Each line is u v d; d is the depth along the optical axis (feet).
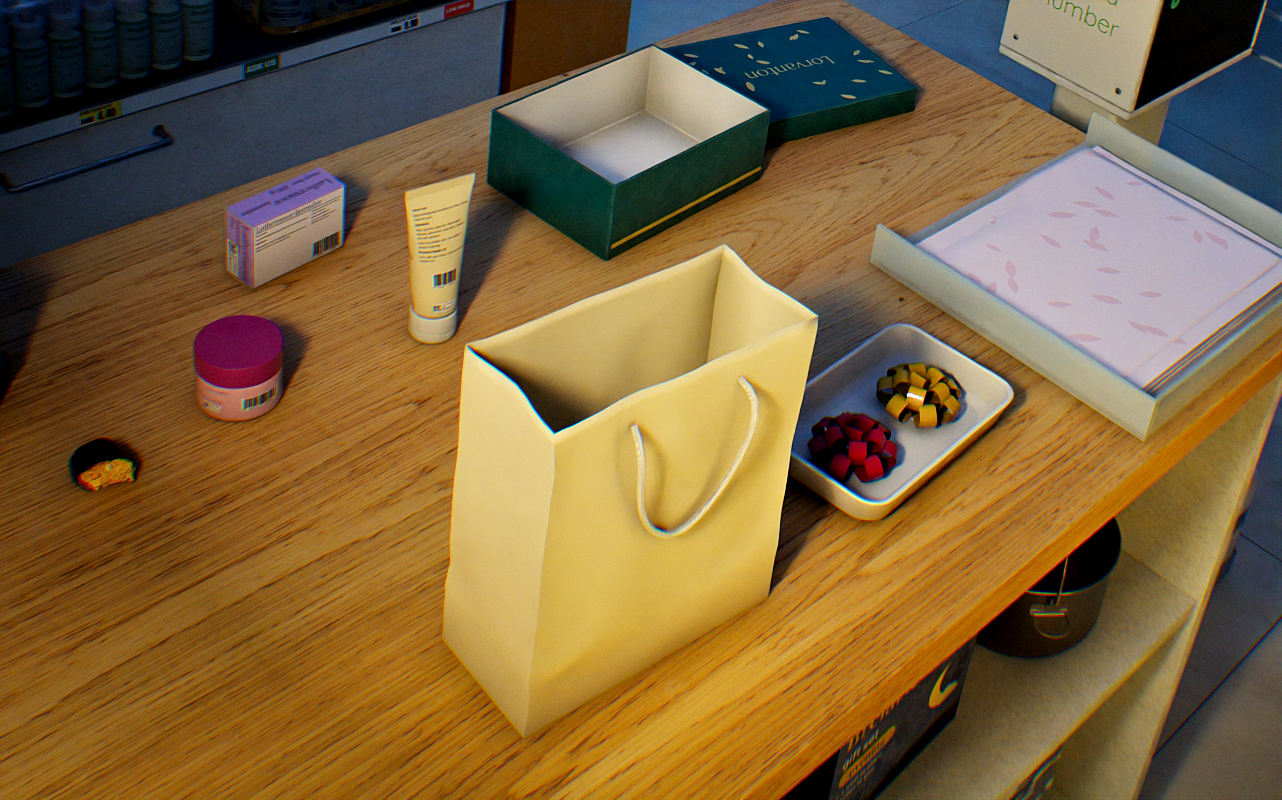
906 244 4.857
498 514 3.059
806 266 4.676
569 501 2.947
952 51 12.313
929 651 3.548
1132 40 5.774
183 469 3.602
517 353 3.090
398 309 4.207
